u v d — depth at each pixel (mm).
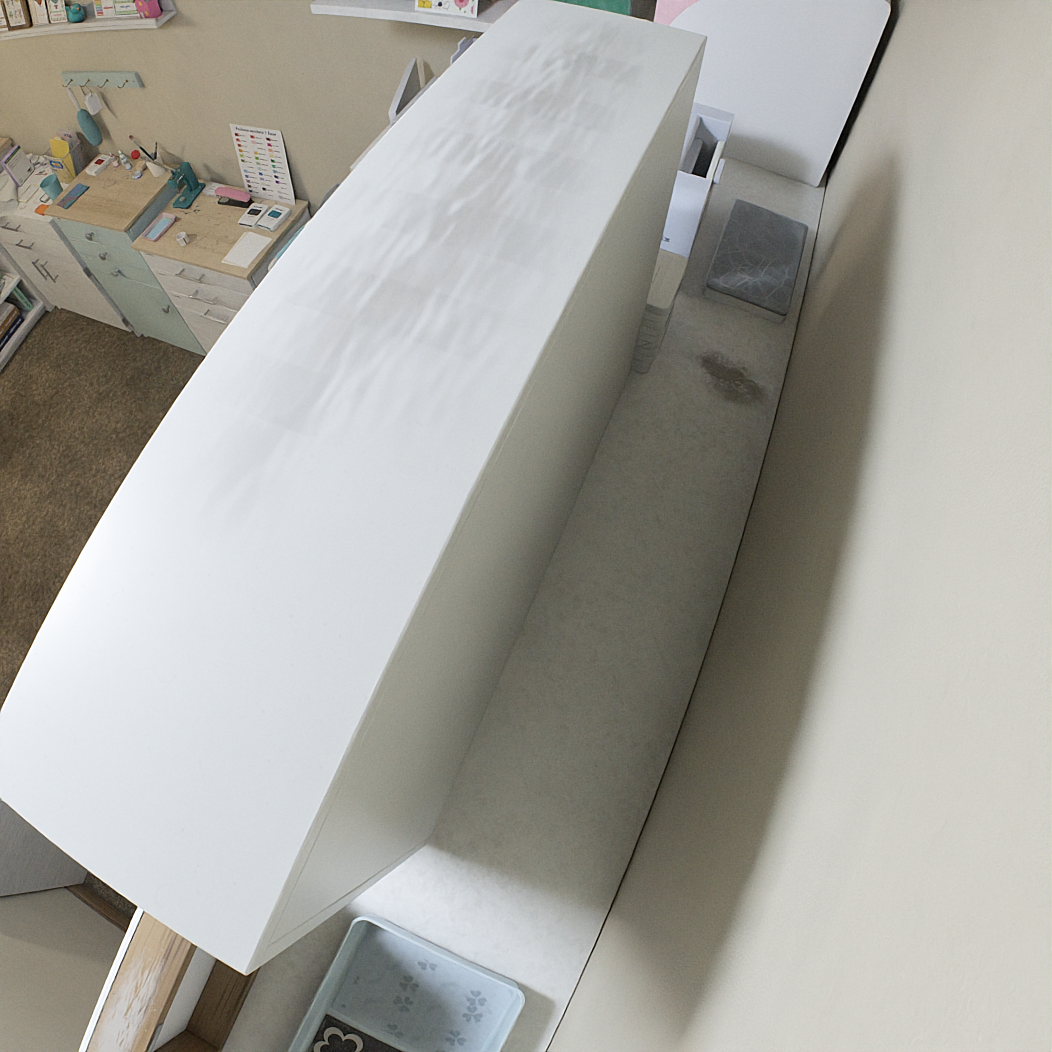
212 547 180
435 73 1365
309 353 205
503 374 202
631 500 553
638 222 300
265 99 1605
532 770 469
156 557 179
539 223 228
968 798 124
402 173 241
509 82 267
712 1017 193
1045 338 154
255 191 1954
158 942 264
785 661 305
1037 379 155
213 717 162
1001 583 146
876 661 206
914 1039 97
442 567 185
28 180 2118
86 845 146
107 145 2019
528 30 288
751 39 581
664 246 583
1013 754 115
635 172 242
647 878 376
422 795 323
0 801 1386
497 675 465
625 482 559
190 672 166
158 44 1492
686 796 379
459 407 198
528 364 204
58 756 155
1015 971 82
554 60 275
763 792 259
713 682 441
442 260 221
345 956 406
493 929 423
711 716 406
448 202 233
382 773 208
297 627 171
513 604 391
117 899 1829
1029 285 170
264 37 1393
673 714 484
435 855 444
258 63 1484
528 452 248
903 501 232
